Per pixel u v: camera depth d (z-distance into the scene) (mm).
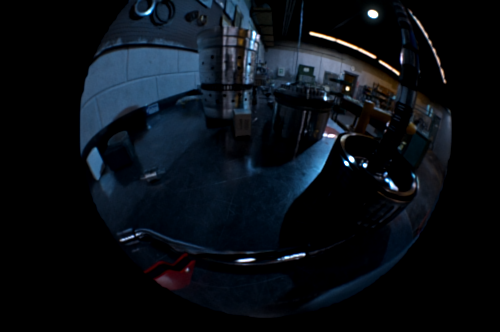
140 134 312
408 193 74
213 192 193
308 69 5406
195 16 530
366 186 113
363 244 93
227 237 124
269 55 5327
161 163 225
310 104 331
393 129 129
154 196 145
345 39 4404
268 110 694
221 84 381
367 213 107
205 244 106
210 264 80
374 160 166
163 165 221
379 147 163
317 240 106
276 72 5695
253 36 348
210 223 139
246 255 91
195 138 350
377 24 1897
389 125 141
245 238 128
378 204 95
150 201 132
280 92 379
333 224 145
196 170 234
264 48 5019
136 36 208
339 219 152
